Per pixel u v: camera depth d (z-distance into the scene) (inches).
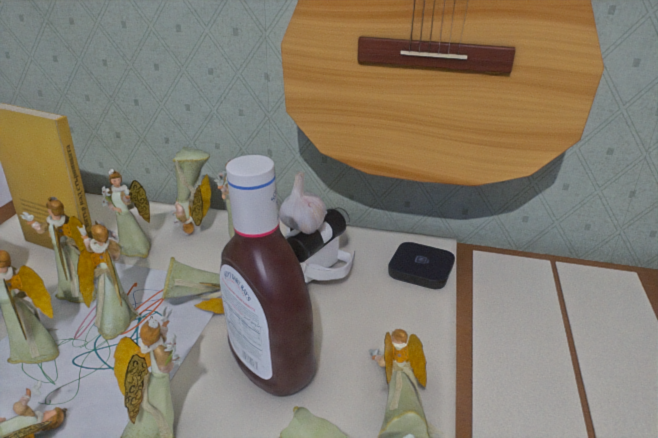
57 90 34.48
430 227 33.23
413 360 21.18
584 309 26.24
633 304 26.65
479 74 23.46
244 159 18.05
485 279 28.23
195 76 31.87
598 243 31.25
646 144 27.99
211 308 25.15
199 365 22.57
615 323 25.38
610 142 28.36
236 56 30.71
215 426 19.92
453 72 23.67
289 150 32.84
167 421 18.94
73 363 22.45
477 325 25.06
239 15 29.53
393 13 23.06
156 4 30.28
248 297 18.98
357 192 33.19
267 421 20.17
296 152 32.80
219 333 24.27
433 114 24.76
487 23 22.41
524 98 23.52
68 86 34.15
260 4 28.99
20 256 29.22
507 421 20.34
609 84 27.00
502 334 24.56
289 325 18.86
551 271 28.98
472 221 32.39
